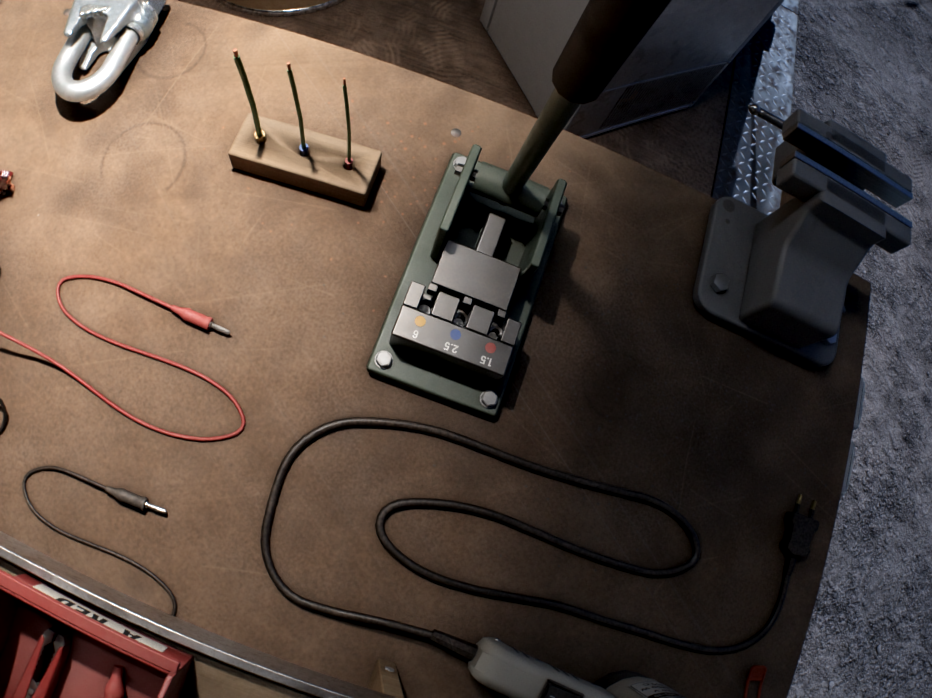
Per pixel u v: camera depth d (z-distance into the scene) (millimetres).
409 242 531
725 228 577
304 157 501
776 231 535
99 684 274
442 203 531
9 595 260
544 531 499
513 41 1527
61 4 516
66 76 460
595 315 549
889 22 2061
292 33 553
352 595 466
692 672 501
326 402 492
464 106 568
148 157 503
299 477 477
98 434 452
